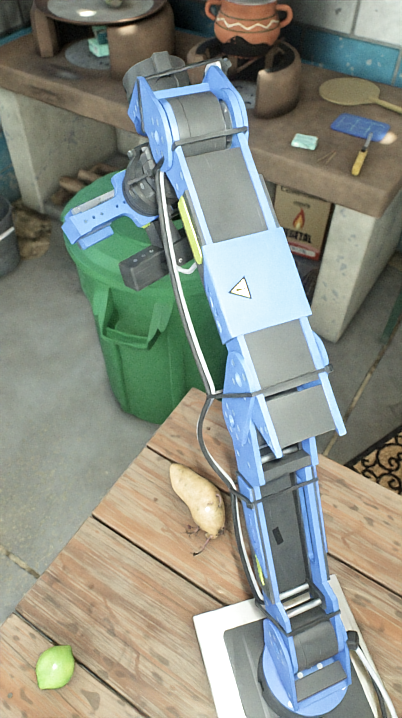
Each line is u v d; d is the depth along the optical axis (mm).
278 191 2229
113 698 646
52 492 1739
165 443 874
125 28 1949
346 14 2014
